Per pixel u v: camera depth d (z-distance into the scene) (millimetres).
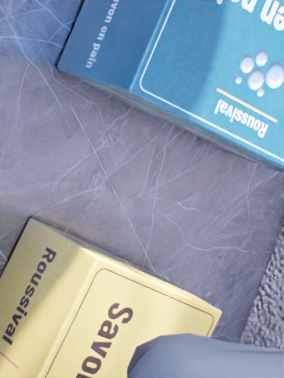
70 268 314
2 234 337
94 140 349
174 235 382
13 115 327
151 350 94
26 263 332
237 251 405
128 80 298
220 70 315
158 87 303
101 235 362
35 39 325
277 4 322
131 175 363
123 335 321
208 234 393
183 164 376
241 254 406
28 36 323
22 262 334
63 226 351
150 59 298
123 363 324
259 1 318
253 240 408
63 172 345
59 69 331
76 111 341
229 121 323
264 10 320
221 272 402
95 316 312
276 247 418
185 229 385
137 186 366
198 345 92
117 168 358
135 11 307
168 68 303
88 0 329
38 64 328
